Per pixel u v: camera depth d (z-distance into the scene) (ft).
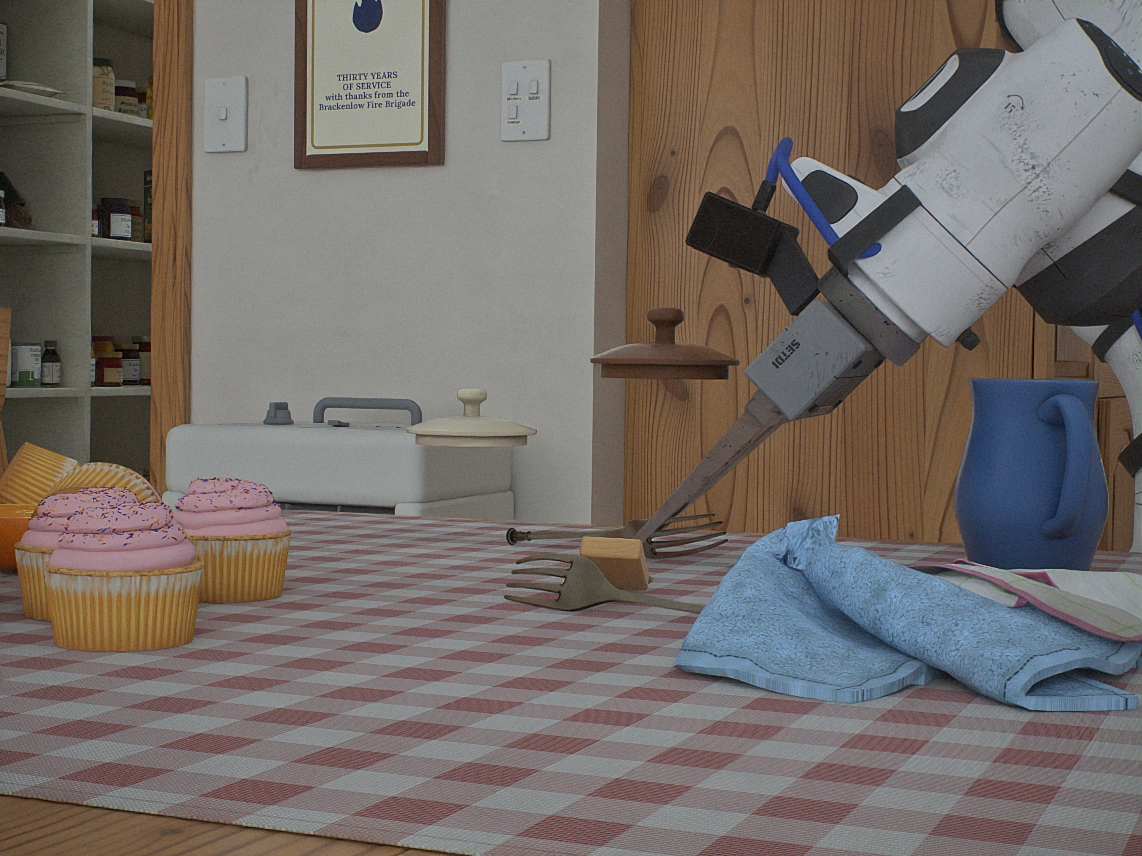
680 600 2.870
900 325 3.218
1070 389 3.154
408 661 2.248
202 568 2.373
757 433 3.289
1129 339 5.156
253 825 1.448
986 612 2.112
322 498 7.817
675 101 8.748
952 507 8.276
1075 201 3.130
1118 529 10.448
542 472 8.616
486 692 2.044
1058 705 1.973
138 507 2.314
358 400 8.520
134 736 1.777
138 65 15.877
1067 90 3.073
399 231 8.883
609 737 1.804
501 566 3.318
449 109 8.763
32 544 2.545
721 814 1.500
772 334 8.587
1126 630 2.232
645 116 8.809
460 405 8.776
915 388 8.329
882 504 8.401
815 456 8.519
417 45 8.764
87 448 13.795
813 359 3.123
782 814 1.503
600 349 8.581
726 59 8.644
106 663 2.200
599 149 8.506
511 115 8.587
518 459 8.663
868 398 8.415
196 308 9.350
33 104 13.203
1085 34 3.106
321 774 1.625
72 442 13.813
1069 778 1.654
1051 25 3.903
